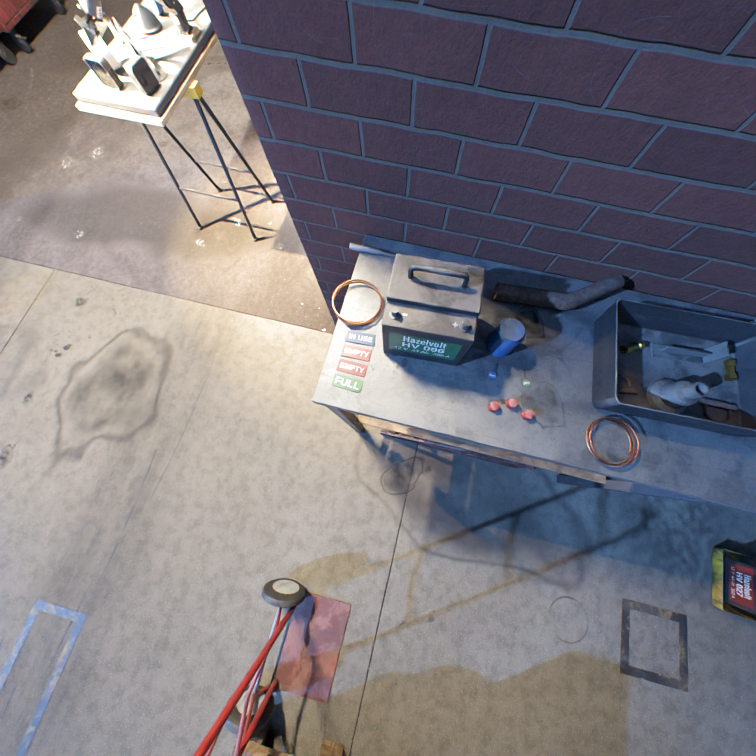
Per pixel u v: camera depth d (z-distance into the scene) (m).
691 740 1.200
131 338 1.650
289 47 0.480
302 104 0.558
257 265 1.781
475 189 0.635
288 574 1.348
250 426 1.525
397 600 1.323
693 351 0.696
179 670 1.251
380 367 0.716
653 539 1.396
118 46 1.173
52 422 1.524
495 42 0.418
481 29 0.409
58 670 1.247
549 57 0.419
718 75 0.396
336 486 1.450
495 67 0.443
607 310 0.696
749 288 0.705
